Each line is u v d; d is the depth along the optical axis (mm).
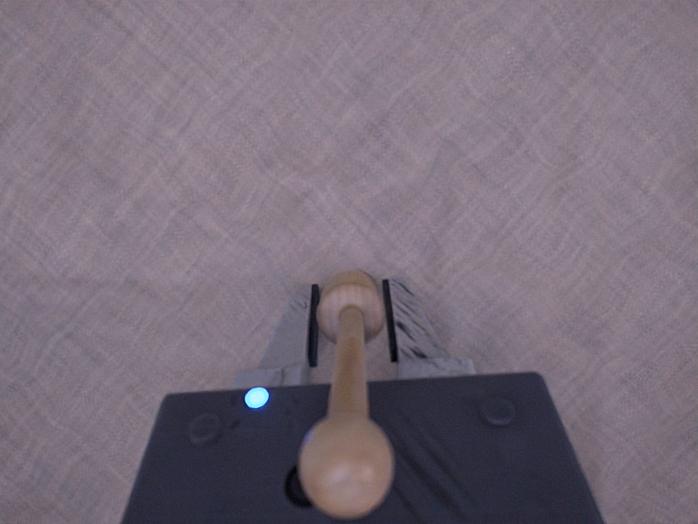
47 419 175
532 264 165
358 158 162
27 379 174
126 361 172
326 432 61
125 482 178
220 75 159
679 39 155
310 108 160
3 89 161
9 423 176
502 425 88
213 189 164
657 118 158
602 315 166
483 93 158
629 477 173
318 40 157
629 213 162
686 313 166
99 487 178
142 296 169
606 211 162
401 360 125
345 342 105
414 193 163
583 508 77
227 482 86
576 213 162
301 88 159
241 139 162
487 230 164
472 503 79
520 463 84
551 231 163
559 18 155
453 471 84
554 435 87
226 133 162
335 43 157
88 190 165
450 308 167
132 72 160
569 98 158
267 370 123
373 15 156
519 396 95
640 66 156
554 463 83
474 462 85
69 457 177
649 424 171
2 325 171
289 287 166
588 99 158
